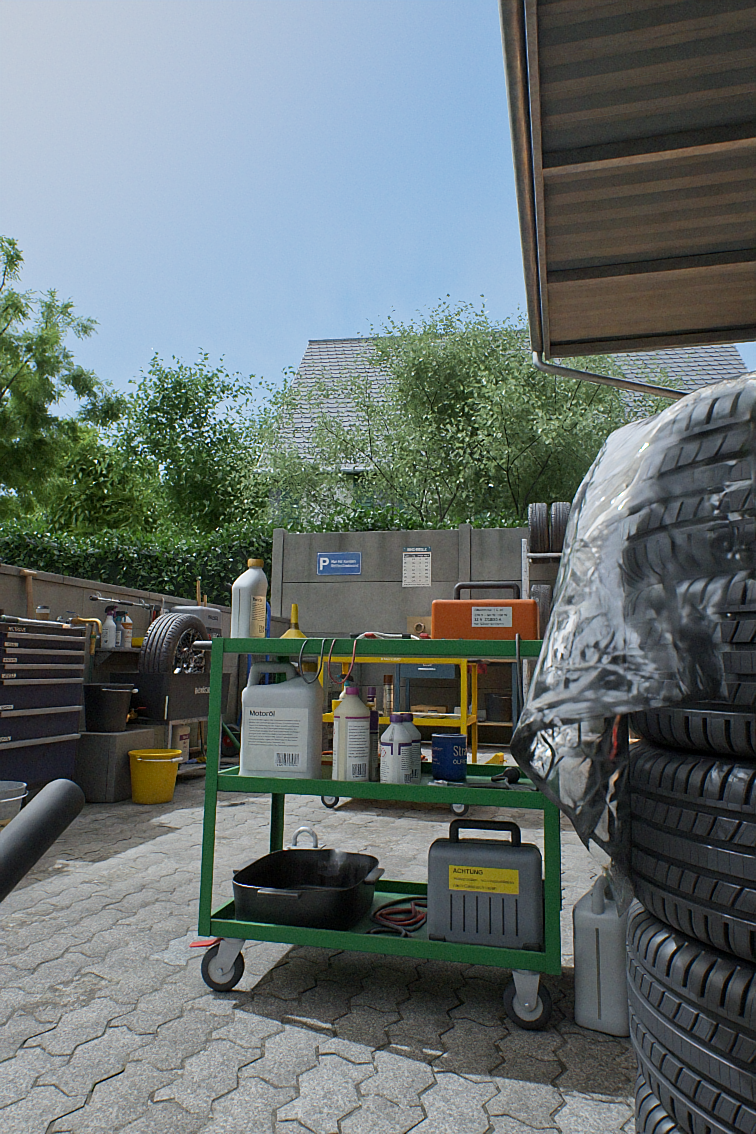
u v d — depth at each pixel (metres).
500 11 3.014
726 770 0.862
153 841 3.252
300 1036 1.572
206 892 1.766
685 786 0.899
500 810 4.102
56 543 10.577
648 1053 0.948
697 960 0.882
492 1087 1.397
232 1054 1.495
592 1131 1.275
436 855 1.715
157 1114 1.299
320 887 2.117
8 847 0.545
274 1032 1.587
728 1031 0.826
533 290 5.102
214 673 1.828
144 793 4.105
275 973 1.884
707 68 3.379
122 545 10.345
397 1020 1.649
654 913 0.956
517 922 1.665
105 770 4.146
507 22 3.040
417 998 1.754
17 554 10.716
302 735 1.816
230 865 2.879
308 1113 1.305
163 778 4.132
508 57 3.210
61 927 2.196
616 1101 1.368
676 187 4.177
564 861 3.033
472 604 1.754
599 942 1.634
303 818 3.782
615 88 3.489
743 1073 0.809
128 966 1.916
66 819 0.591
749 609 0.843
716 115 3.618
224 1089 1.375
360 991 1.789
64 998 1.738
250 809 4.002
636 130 3.707
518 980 1.621
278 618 7.987
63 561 10.570
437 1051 1.518
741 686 0.842
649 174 4.051
